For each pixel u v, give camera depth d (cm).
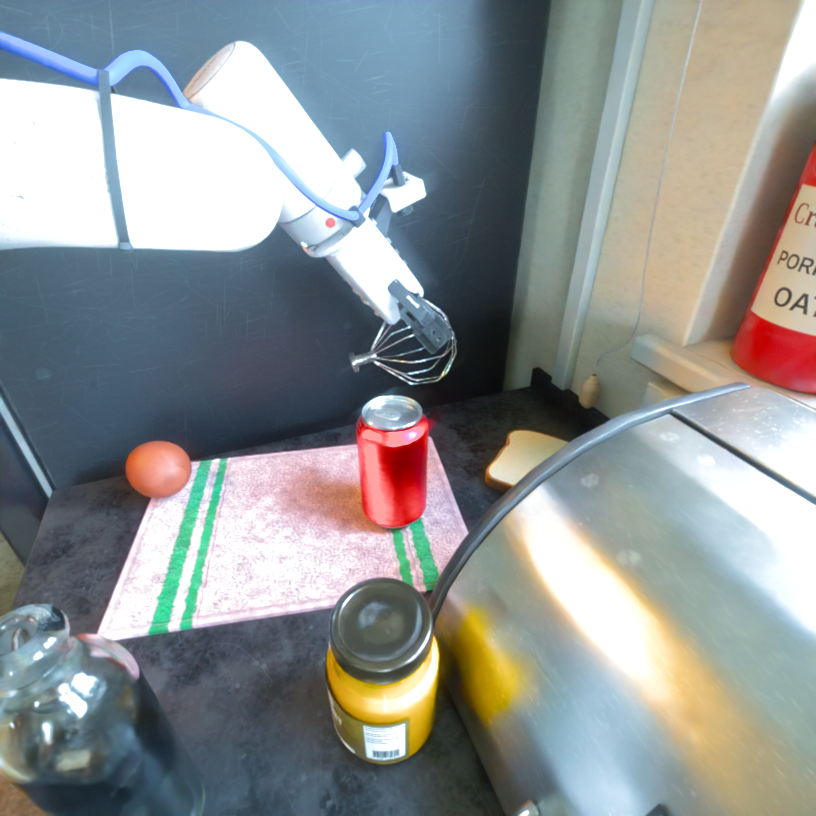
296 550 44.3
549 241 62.4
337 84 46.2
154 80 41.1
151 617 38.6
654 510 25.8
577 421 62.3
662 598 22.9
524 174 58.0
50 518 48.6
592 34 49.4
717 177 40.5
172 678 34.8
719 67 38.5
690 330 46.1
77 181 23.0
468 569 31.3
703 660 20.6
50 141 22.2
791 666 19.2
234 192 27.8
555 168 58.5
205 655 36.3
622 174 49.5
